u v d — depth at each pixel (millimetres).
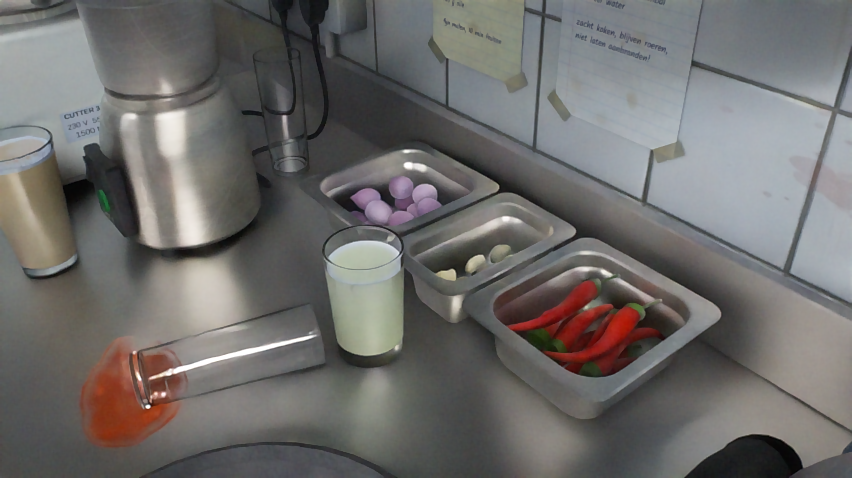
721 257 649
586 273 725
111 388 657
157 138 754
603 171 747
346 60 1064
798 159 576
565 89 745
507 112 829
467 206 814
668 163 679
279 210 910
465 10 820
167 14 702
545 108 779
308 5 953
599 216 750
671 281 675
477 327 724
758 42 567
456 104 897
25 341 712
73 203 930
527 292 692
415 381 663
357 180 874
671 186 685
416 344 704
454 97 896
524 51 773
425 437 610
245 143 833
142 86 733
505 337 614
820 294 604
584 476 575
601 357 628
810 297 597
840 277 583
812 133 559
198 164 778
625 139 709
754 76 580
